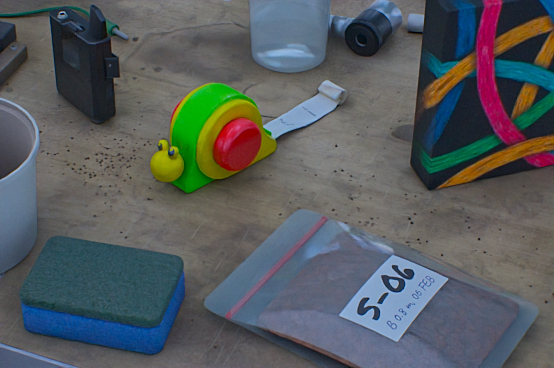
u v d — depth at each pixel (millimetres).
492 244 918
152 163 935
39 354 824
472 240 921
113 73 997
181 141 944
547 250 914
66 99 1042
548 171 987
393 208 948
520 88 932
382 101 1057
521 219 941
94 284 830
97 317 814
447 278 849
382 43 1099
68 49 1003
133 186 963
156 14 1159
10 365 837
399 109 1048
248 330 846
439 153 944
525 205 954
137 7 1168
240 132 935
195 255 903
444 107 919
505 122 947
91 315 814
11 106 898
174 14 1159
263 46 1078
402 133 1019
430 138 938
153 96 1056
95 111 1012
